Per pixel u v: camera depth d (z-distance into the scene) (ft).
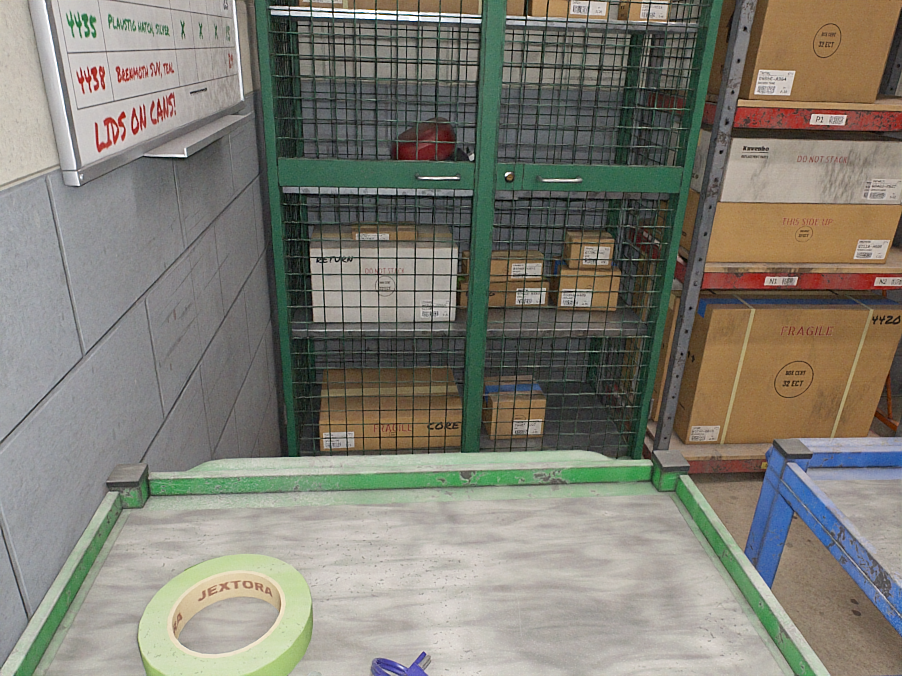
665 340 7.632
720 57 6.316
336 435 7.184
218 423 4.351
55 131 2.191
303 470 2.145
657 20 5.973
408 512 2.074
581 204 8.064
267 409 6.132
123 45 2.697
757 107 5.834
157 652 1.480
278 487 2.139
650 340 6.817
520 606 1.741
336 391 7.693
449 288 6.752
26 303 2.039
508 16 5.582
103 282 2.593
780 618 1.650
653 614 1.732
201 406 3.954
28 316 2.050
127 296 2.833
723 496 7.319
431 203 7.900
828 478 2.332
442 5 5.832
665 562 1.910
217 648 1.589
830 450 2.365
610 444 7.596
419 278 6.666
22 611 2.010
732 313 6.890
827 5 5.572
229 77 4.521
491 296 7.219
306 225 7.760
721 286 6.505
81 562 1.758
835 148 6.180
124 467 2.071
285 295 6.193
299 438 6.869
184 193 3.638
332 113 7.395
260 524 1.999
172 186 3.434
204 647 1.591
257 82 5.716
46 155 2.162
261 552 1.890
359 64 7.216
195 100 3.713
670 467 2.185
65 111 2.171
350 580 1.804
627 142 7.691
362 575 1.823
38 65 2.114
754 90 5.803
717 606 1.765
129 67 2.759
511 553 1.922
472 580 1.820
